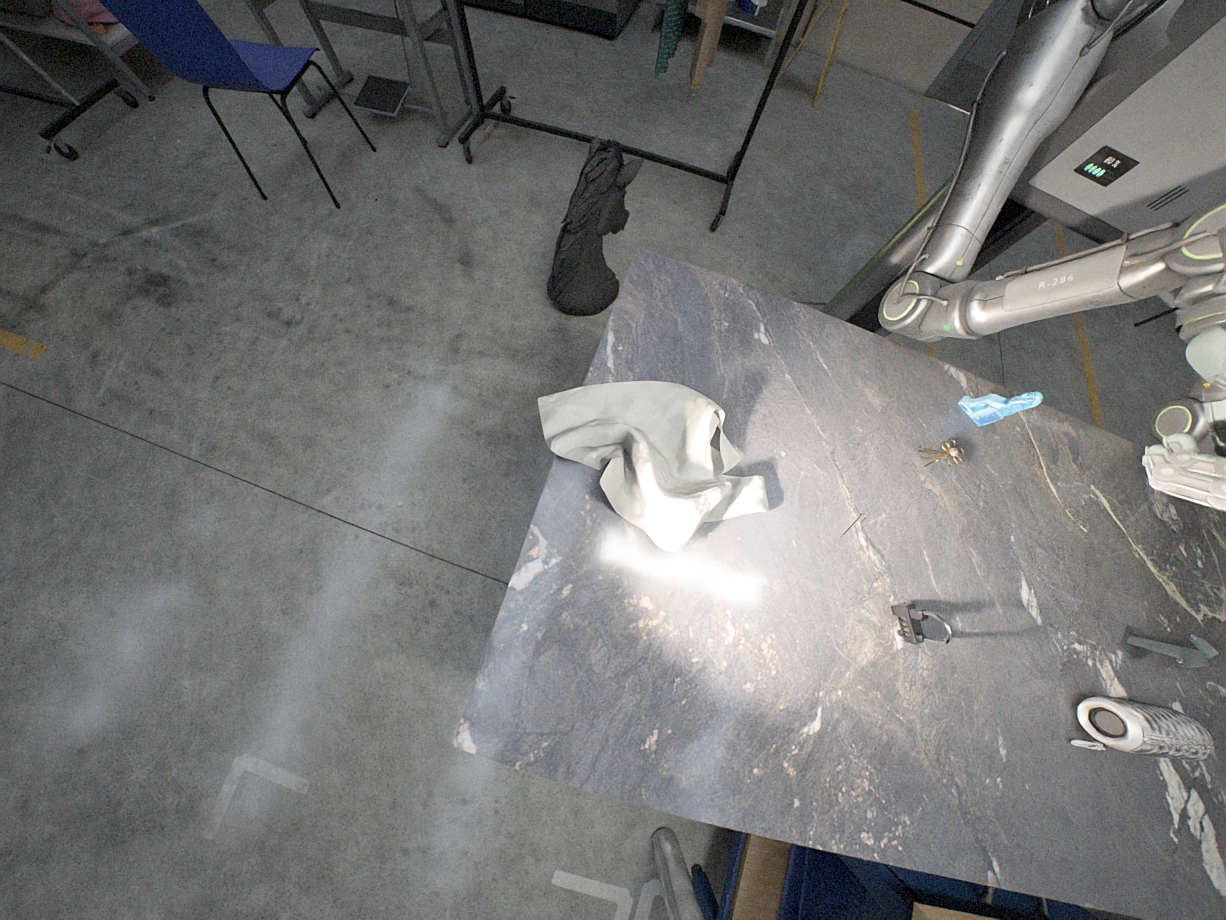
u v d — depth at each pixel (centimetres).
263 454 121.6
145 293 135.7
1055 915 48.1
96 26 148.9
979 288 42.6
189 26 93.2
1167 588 51.2
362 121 175.6
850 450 52.8
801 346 57.3
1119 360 177.1
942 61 218.2
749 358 55.6
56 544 105.5
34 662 95.2
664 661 42.5
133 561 106.9
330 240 150.8
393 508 120.9
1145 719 38.4
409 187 163.4
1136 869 38.8
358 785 96.4
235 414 124.7
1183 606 50.5
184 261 141.8
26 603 99.5
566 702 40.3
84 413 119.0
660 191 175.6
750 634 44.2
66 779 87.9
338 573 113.2
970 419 56.8
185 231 146.5
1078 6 33.7
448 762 100.8
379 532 118.2
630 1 216.8
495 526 122.6
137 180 153.1
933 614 40.3
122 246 141.5
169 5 88.1
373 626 109.8
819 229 179.0
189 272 140.4
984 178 43.8
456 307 145.4
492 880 92.6
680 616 44.2
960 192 46.3
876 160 204.6
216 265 142.5
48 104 164.3
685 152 187.2
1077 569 50.7
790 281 165.6
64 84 169.8
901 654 44.8
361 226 154.3
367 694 103.9
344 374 133.1
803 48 237.6
